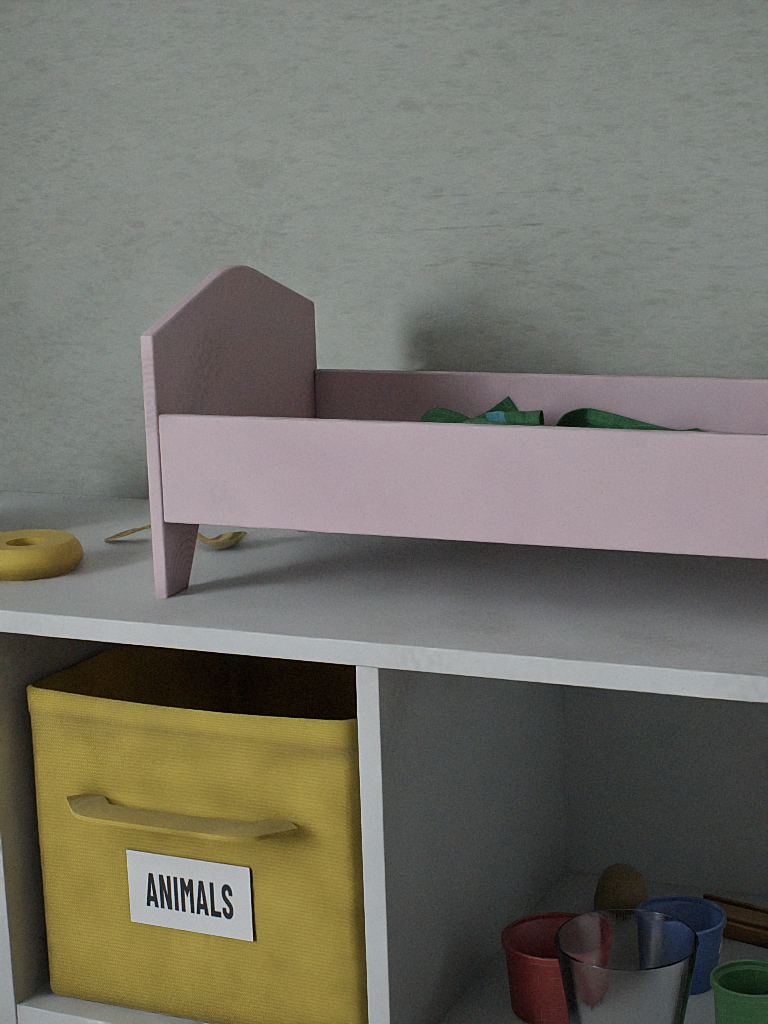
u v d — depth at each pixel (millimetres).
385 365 1408
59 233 1504
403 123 1363
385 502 1083
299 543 1309
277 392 1287
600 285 1327
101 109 1465
